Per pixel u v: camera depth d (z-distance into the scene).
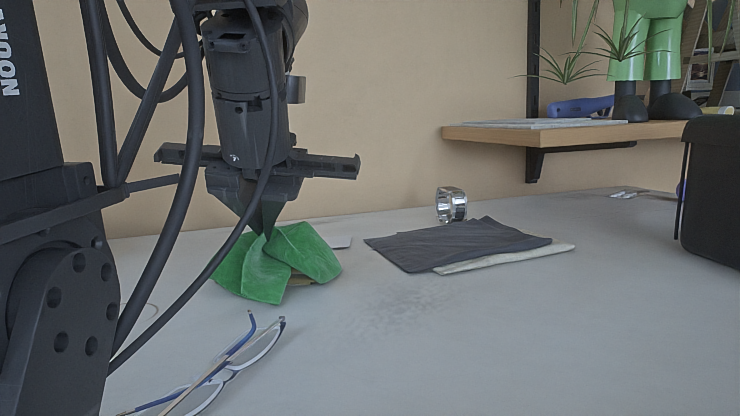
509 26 0.866
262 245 0.490
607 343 0.349
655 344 0.345
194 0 0.246
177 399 0.276
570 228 0.666
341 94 0.795
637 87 0.968
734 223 0.475
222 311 0.434
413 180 0.856
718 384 0.294
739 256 0.471
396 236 0.634
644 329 0.368
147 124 0.206
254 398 0.300
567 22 0.899
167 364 0.345
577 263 0.522
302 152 0.458
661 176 1.021
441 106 0.850
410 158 0.848
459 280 0.487
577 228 0.664
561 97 0.920
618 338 0.356
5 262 0.144
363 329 0.387
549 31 0.891
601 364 0.322
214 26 0.374
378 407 0.286
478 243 0.580
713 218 0.499
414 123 0.840
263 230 0.487
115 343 0.187
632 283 0.460
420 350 0.350
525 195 0.929
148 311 0.441
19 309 0.145
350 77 0.795
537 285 0.465
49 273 0.149
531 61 0.876
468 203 0.862
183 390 0.287
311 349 0.358
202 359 0.350
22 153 0.155
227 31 0.367
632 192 0.876
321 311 0.425
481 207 0.824
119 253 0.635
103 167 0.184
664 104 0.726
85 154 0.699
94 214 0.183
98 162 0.705
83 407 0.160
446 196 0.741
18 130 0.154
